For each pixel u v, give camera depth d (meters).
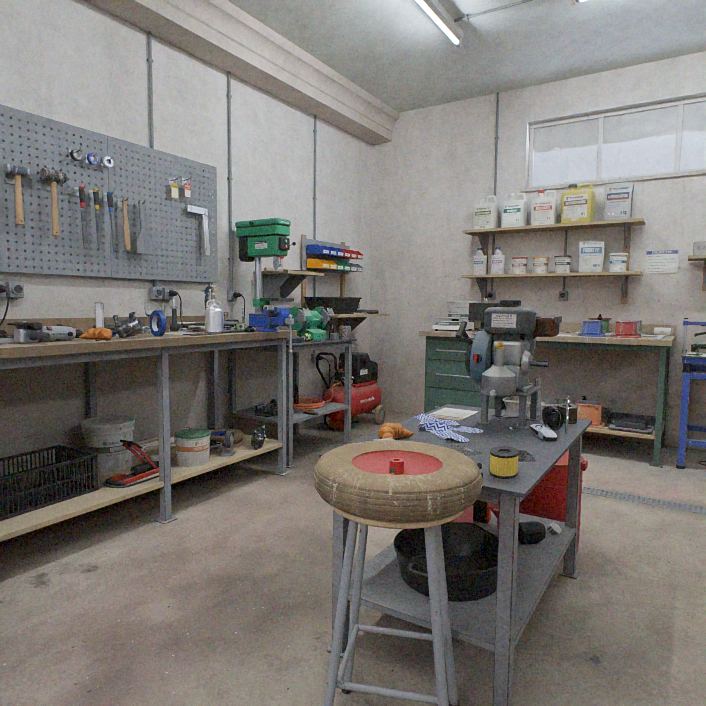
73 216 2.813
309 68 4.060
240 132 3.851
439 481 1.114
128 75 3.087
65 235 2.783
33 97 2.659
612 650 1.694
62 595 1.983
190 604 1.932
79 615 1.858
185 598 1.970
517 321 1.963
